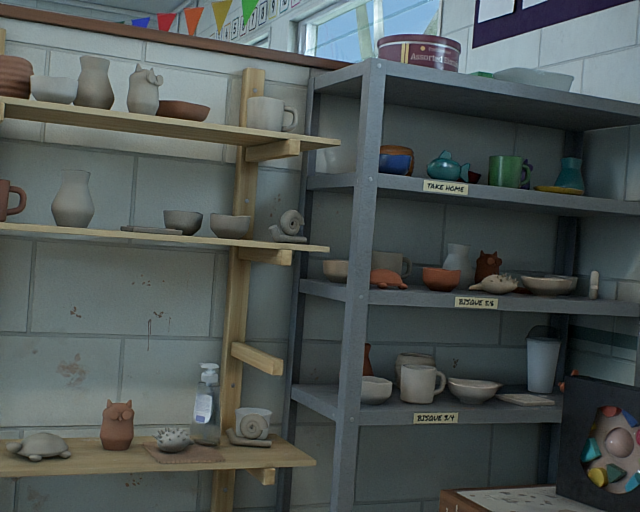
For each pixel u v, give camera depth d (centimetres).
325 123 212.2
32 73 166.9
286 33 458.3
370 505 222.1
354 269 180.1
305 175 206.9
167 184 197.4
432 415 189.0
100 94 169.8
